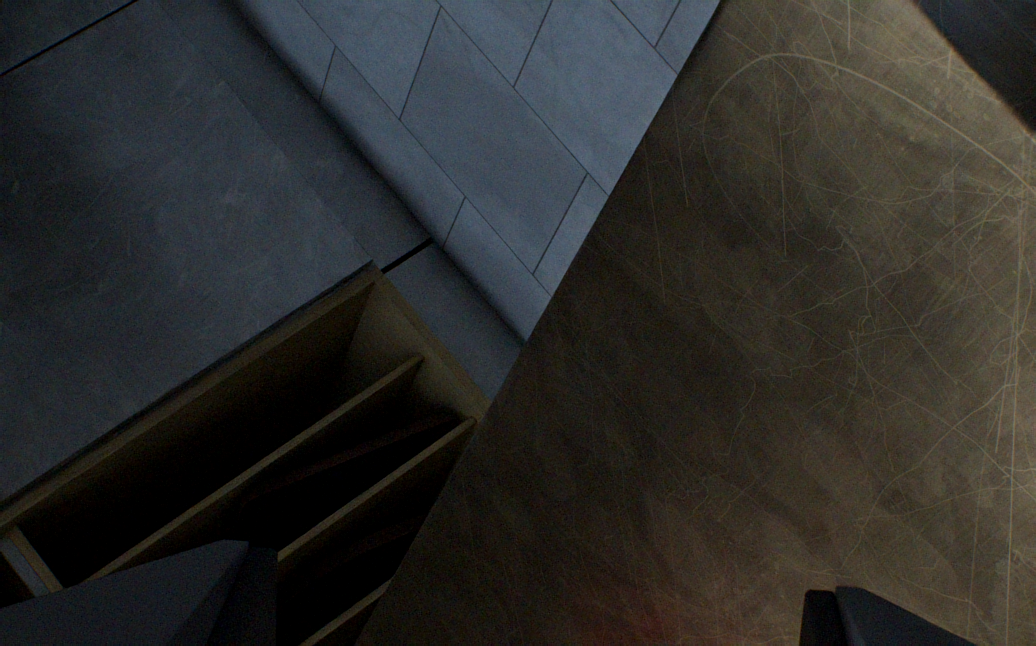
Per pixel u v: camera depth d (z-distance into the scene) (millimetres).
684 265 820
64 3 3073
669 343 862
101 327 2872
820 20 675
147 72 3057
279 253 2984
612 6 2441
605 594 1044
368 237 3103
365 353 3195
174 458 3060
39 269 2886
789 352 796
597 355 915
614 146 2604
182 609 118
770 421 834
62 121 2991
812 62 690
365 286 3017
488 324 3089
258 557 136
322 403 3405
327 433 3001
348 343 3208
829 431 804
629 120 2546
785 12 687
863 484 806
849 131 695
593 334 908
